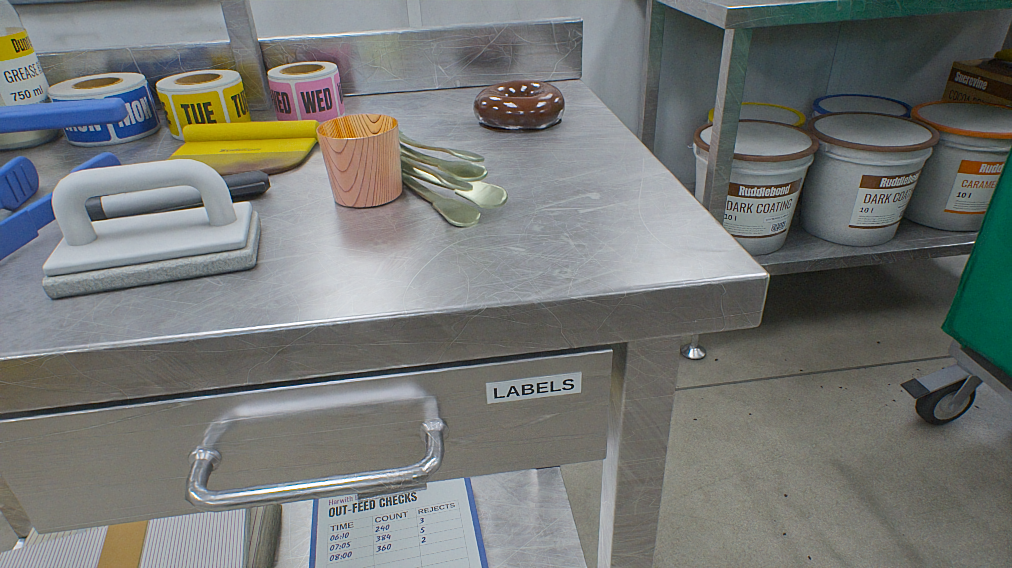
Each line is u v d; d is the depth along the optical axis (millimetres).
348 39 733
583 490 1322
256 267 416
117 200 480
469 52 757
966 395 1390
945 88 1894
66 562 823
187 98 618
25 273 421
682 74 1867
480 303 370
